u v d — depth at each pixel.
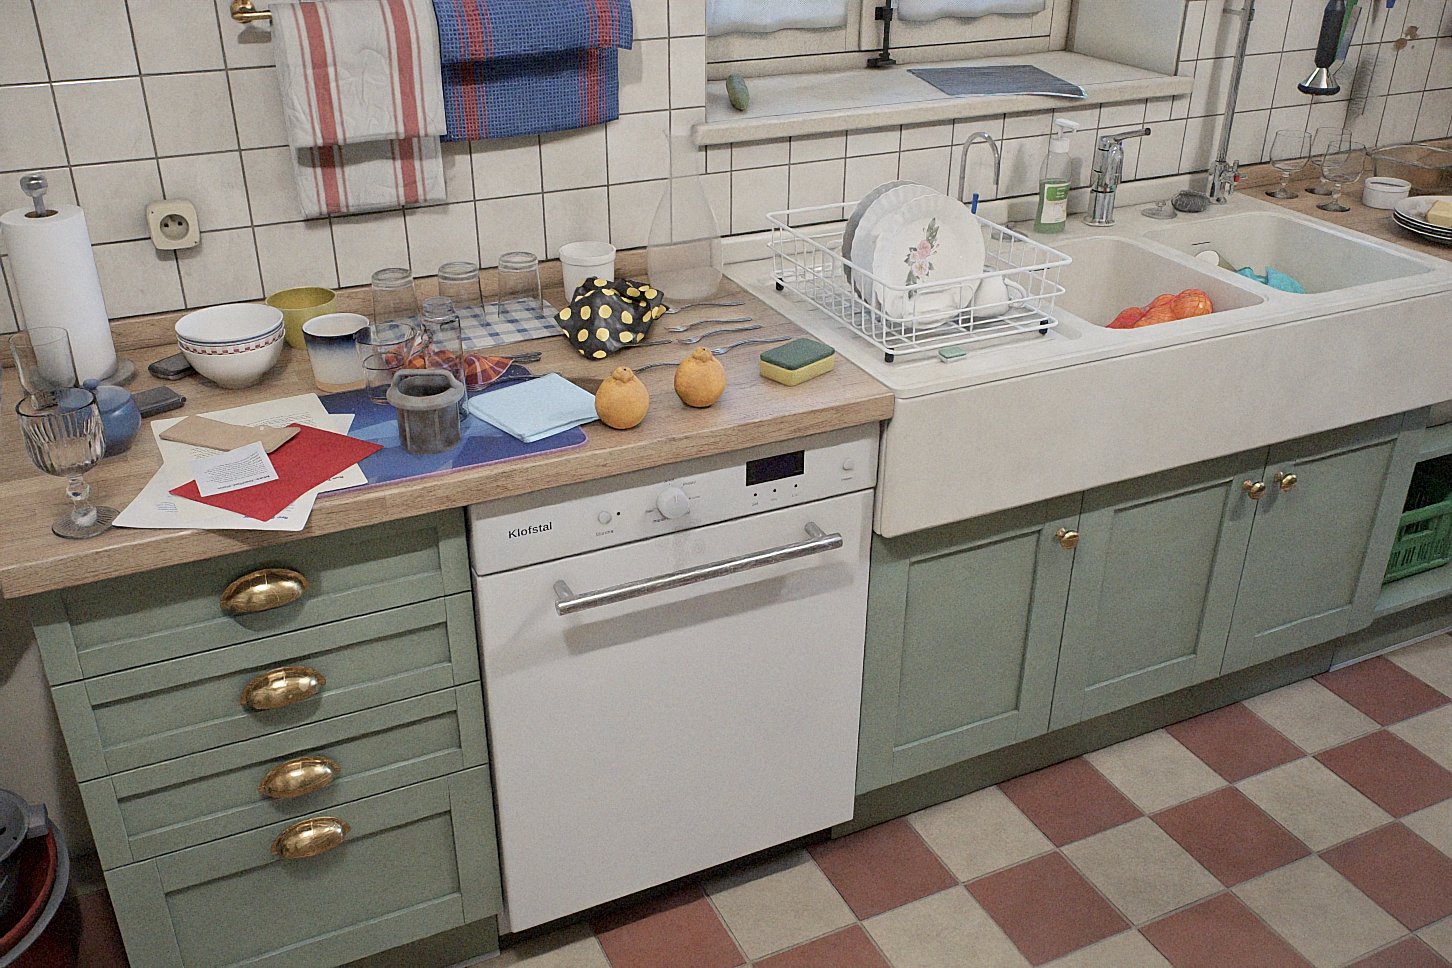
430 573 1.662
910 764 2.214
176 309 1.944
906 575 2.021
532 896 1.955
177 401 1.743
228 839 1.699
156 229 1.855
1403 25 2.767
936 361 1.945
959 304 2.003
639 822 1.984
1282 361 2.123
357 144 1.918
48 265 1.705
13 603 2.036
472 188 2.059
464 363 1.779
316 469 1.581
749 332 2.006
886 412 1.814
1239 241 2.607
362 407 1.746
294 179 1.938
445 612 1.694
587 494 1.691
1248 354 2.081
